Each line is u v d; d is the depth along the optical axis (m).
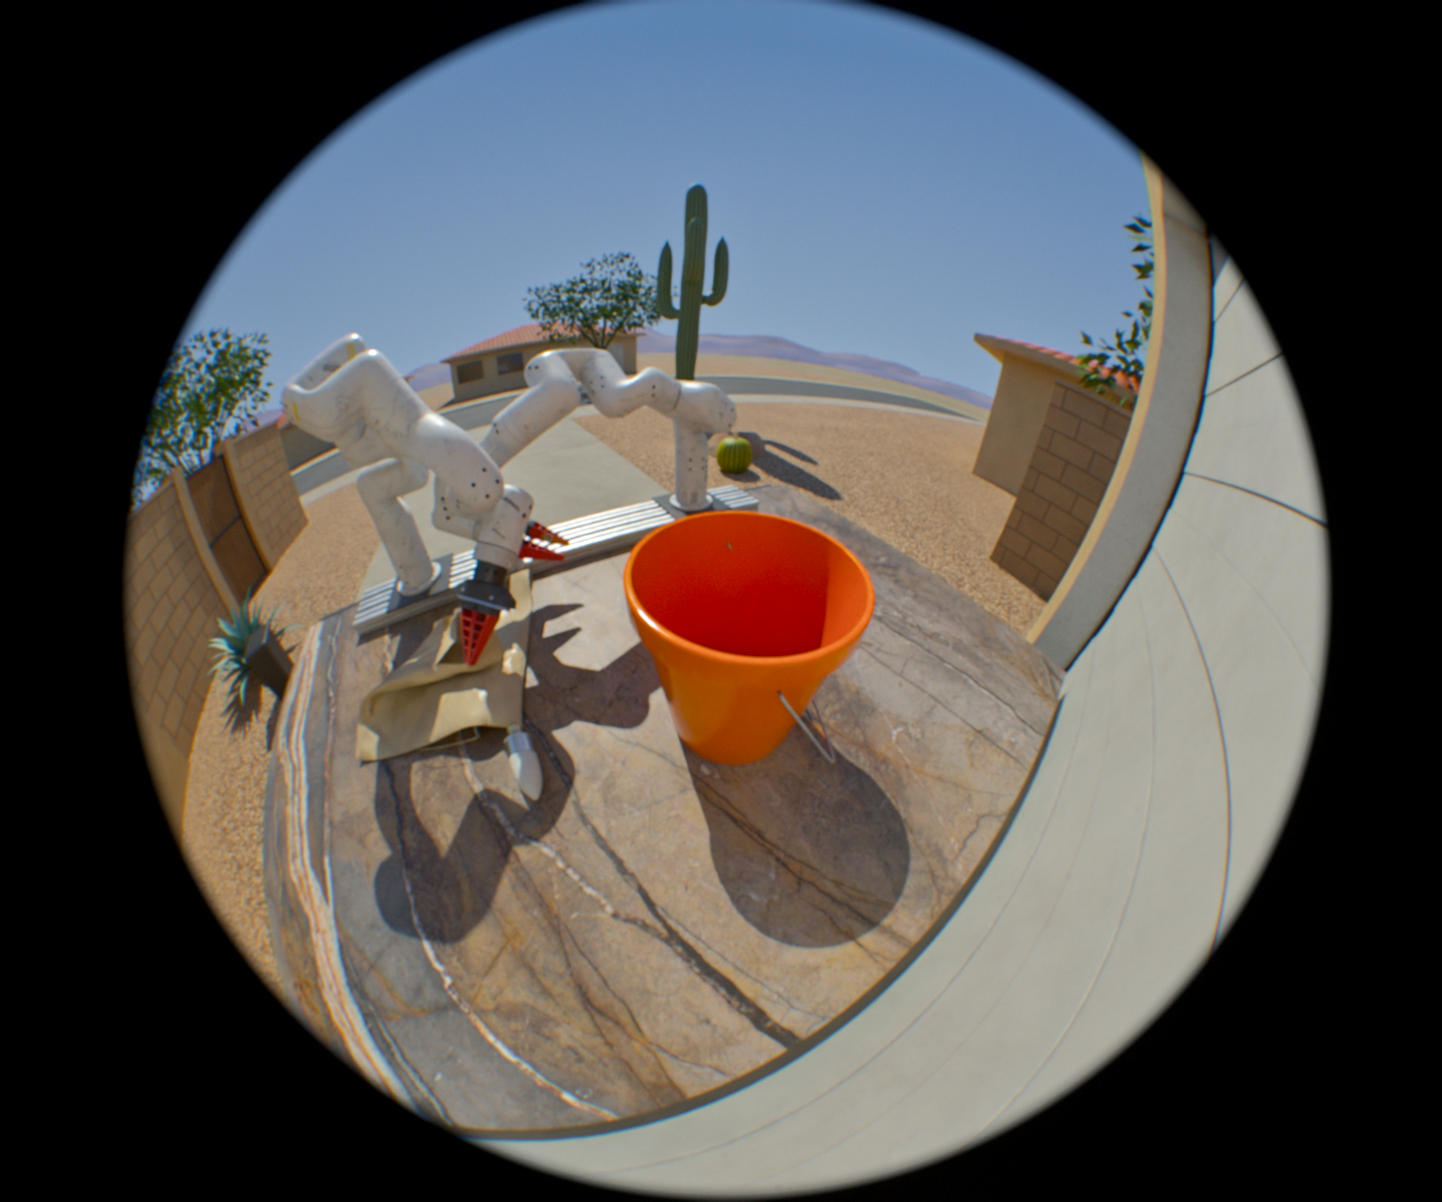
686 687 0.323
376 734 0.376
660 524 0.909
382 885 0.207
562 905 0.278
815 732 0.504
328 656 0.471
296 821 0.191
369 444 0.378
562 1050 0.123
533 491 3.353
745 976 0.234
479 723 0.414
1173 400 0.249
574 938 0.248
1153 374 0.281
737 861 0.350
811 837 0.375
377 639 0.544
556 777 0.412
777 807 0.409
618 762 0.444
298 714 0.338
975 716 0.520
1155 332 0.248
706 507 0.983
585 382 0.573
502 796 0.373
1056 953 0.088
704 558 0.473
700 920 0.288
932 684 0.581
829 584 0.427
